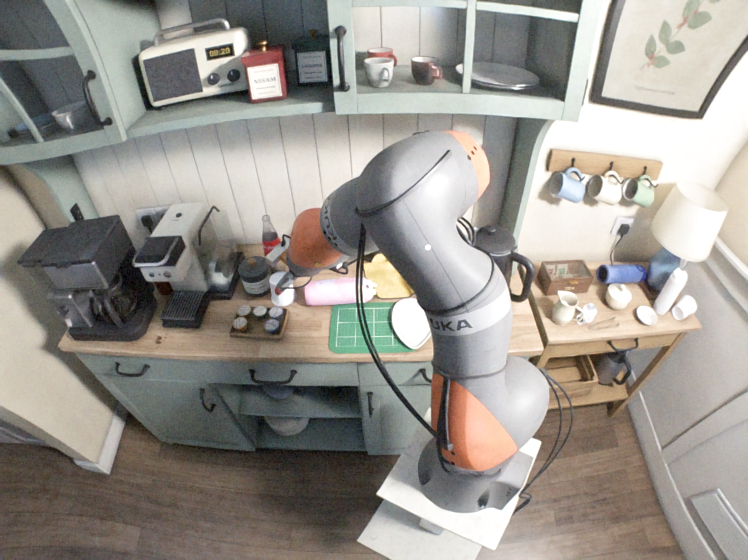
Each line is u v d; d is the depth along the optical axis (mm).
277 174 1161
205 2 777
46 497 1467
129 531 1387
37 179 1138
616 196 1130
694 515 1215
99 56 609
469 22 590
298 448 1631
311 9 814
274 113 740
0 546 1341
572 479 1538
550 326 1212
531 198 1250
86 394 1518
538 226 1333
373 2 570
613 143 1078
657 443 1466
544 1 718
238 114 737
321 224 712
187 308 1093
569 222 1315
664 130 1020
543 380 651
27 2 752
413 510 869
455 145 502
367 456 1701
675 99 932
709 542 1158
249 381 1174
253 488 1587
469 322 551
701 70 867
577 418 1758
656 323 1189
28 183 1147
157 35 692
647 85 913
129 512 1449
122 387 1281
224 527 1447
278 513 1508
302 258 853
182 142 1066
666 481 1364
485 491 811
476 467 603
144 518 1437
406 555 1361
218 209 1130
